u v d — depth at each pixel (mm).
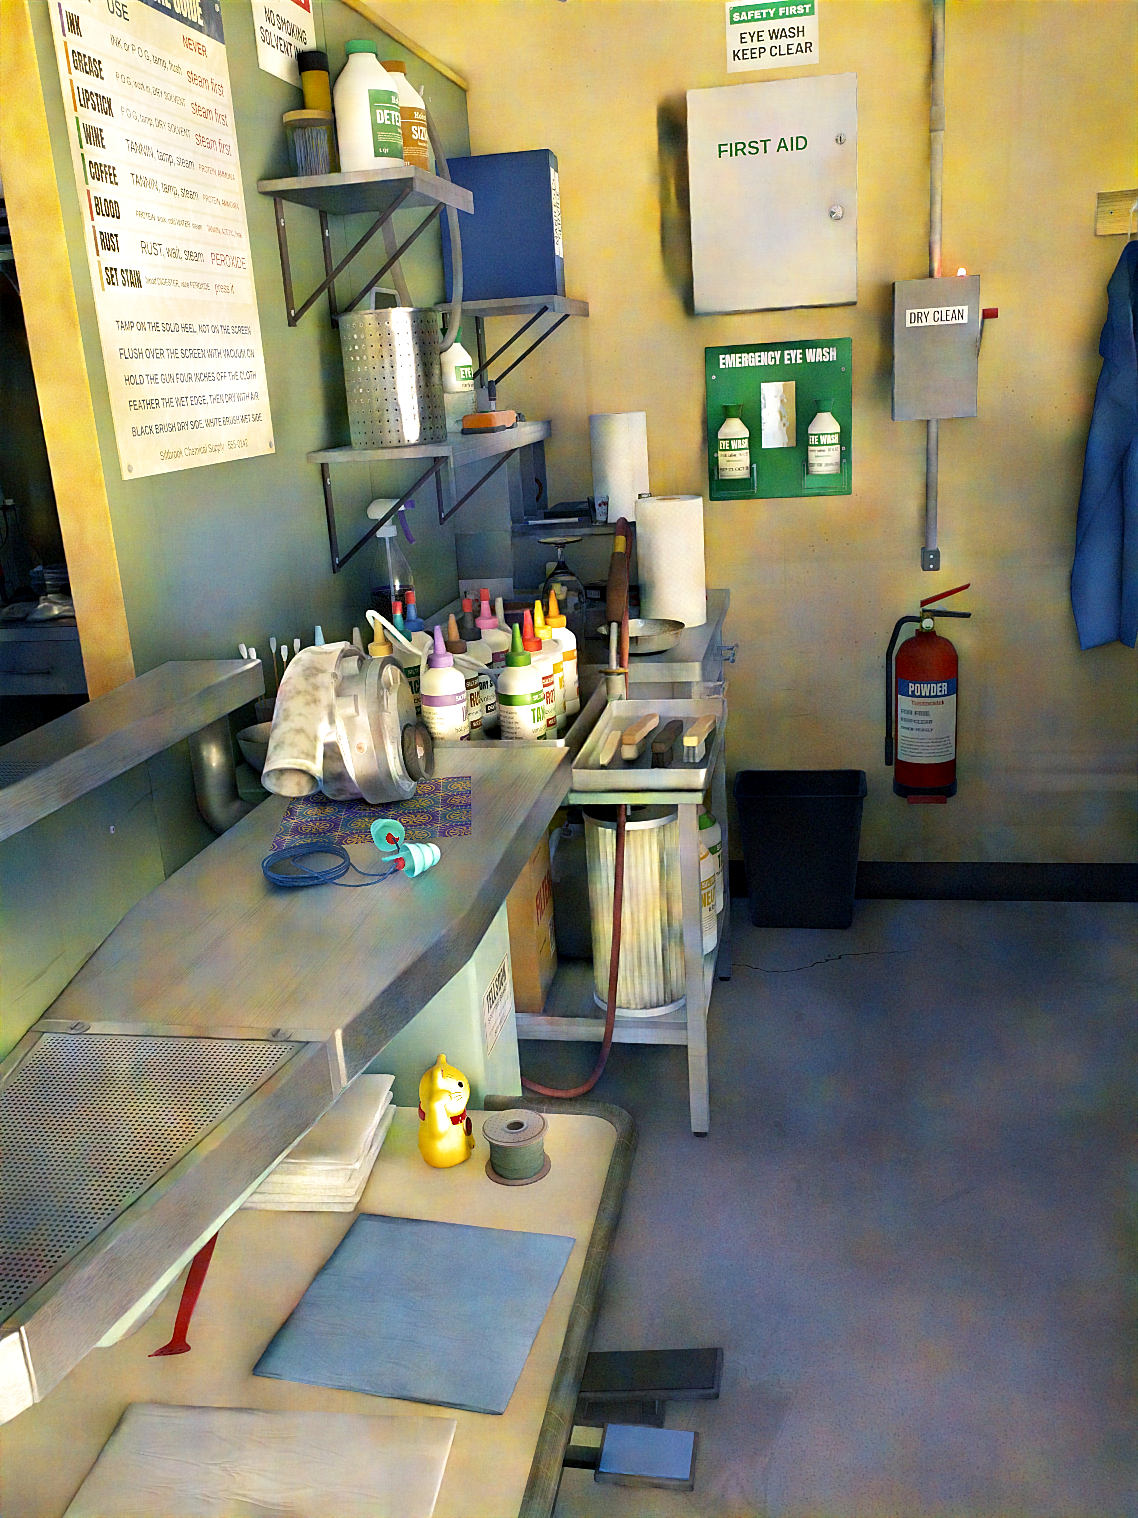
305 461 2075
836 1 2850
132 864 1547
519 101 3027
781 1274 2045
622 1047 2759
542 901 2483
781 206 2851
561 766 1473
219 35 1782
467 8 2991
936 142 2838
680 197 3023
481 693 1735
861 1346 1887
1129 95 2800
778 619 3262
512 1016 1532
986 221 2920
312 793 1268
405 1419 983
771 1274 2047
